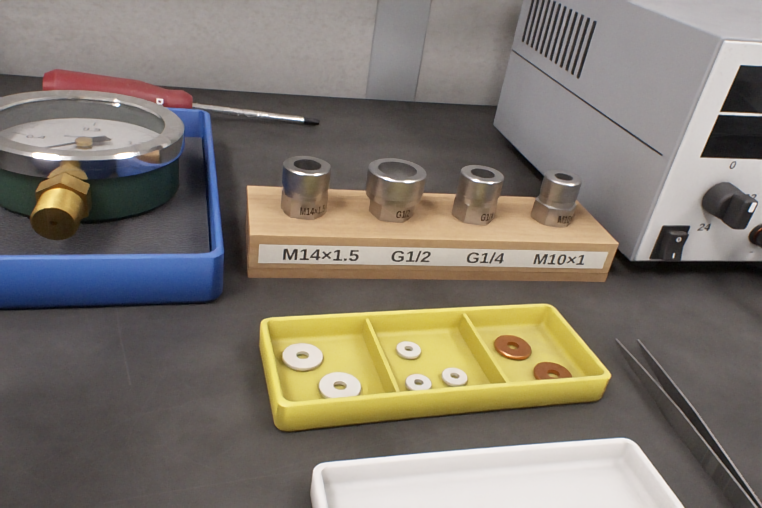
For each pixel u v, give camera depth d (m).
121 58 0.612
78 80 0.518
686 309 0.407
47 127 0.424
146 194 0.391
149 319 0.333
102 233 0.376
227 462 0.264
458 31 0.667
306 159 0.384
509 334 0.355
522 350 0.340
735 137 0.387
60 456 0.258
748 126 0.385
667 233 0.411
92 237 0.371
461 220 0.407
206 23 0.612
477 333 0.334
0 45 0.587
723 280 0.444
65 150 0.362
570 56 0.491
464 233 0.394
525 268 0.406
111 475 0.253
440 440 0.288
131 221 0.391
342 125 0.602
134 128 0.441
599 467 0.284
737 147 0.391
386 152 0.561
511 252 0.397
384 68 0.668
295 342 0.326
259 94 0.643
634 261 0.445
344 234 0.374
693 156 0.388
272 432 0.280
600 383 0.315
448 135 0.616
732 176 0.401
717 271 0.454
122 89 0.527
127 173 0.372
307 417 0.278
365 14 0.639
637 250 0.420
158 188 0.397
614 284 0.421
